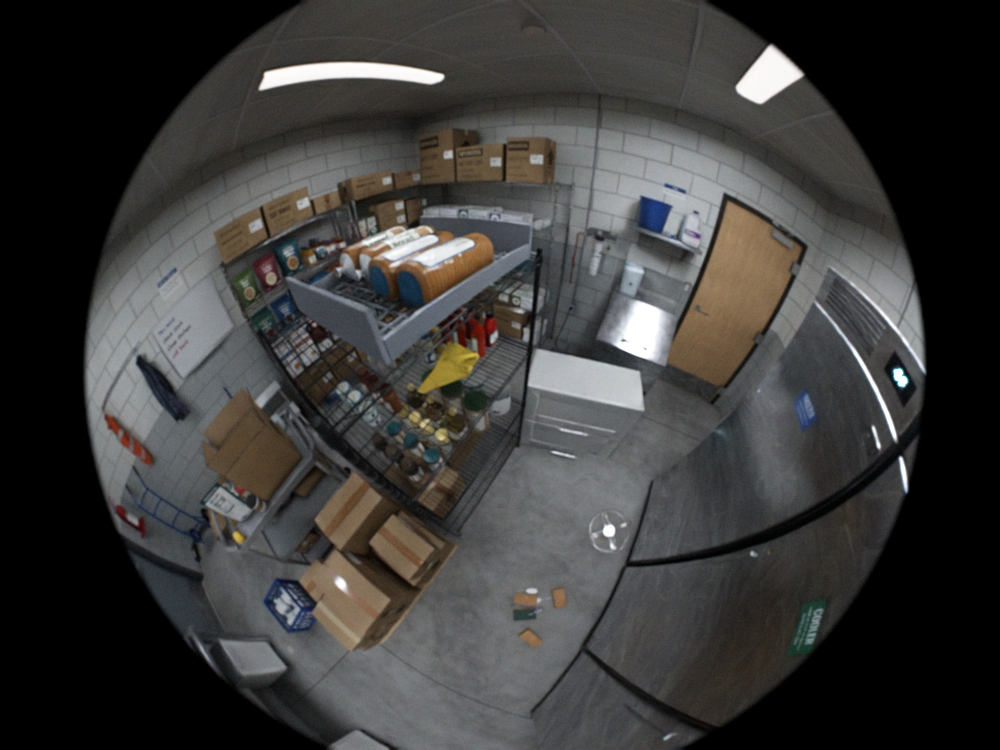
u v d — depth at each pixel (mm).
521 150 1364
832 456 192
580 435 1687
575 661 692
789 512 285
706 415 2135
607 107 1049
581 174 1611
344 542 824
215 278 900
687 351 2113
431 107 1448
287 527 887
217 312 1018
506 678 652
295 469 878
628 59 385
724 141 718
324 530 839
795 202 580
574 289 2419
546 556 1352
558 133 1416
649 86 601
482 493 1696
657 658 317
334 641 641
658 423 2109
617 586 1081
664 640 384
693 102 546
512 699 497
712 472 891
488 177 1644
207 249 718
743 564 352
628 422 1437
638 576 959
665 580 713
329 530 846
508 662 758
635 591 867
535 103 1261
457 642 865
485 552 1376
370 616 598
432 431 1188
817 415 311
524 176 1516
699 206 1242
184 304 664
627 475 1762
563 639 879
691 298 1773
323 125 1009
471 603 1098
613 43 285
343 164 1479
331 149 1263
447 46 417
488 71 771
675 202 1348
